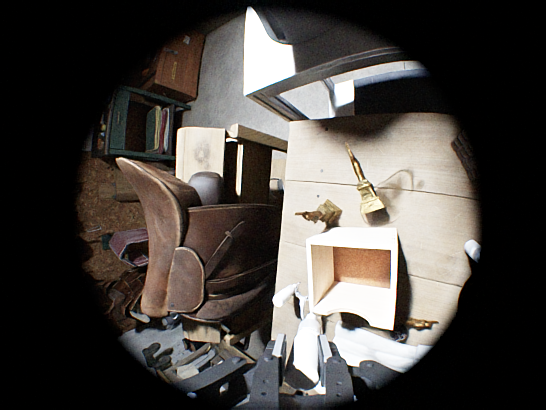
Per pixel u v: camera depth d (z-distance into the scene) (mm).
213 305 489
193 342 1761
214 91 1744
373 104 774
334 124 361
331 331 400
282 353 109
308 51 337
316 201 398
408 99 690
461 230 255
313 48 331
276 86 409
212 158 510
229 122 1649
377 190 328
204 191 448
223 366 91
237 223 499
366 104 791
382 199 324
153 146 1848
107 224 1828
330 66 329
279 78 381
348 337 366
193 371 1252
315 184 396
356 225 355
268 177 672
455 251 261
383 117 309
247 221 525
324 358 103
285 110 539
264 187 660
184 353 1966
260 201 653
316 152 389
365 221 344
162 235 457
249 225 533
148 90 1650
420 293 296
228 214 474
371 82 765
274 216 623
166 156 1868
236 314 552
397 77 699
